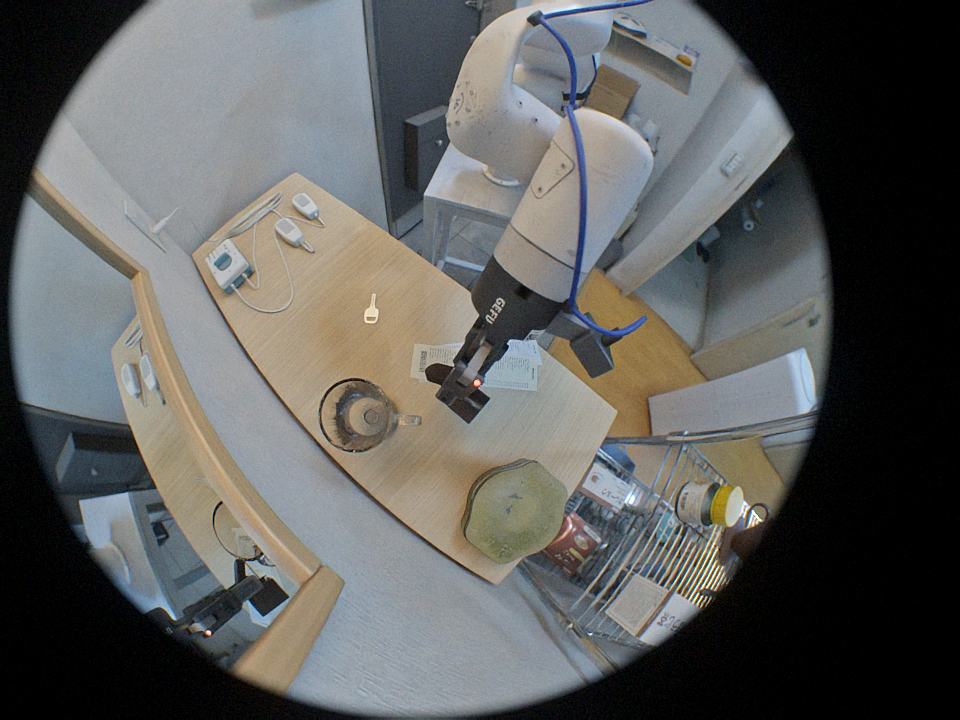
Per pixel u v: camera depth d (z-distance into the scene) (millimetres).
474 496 292
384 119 916
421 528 302
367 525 250
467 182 646
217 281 424
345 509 251
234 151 461
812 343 427
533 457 345
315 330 429
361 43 477
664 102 1032
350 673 52
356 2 367
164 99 255
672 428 985
